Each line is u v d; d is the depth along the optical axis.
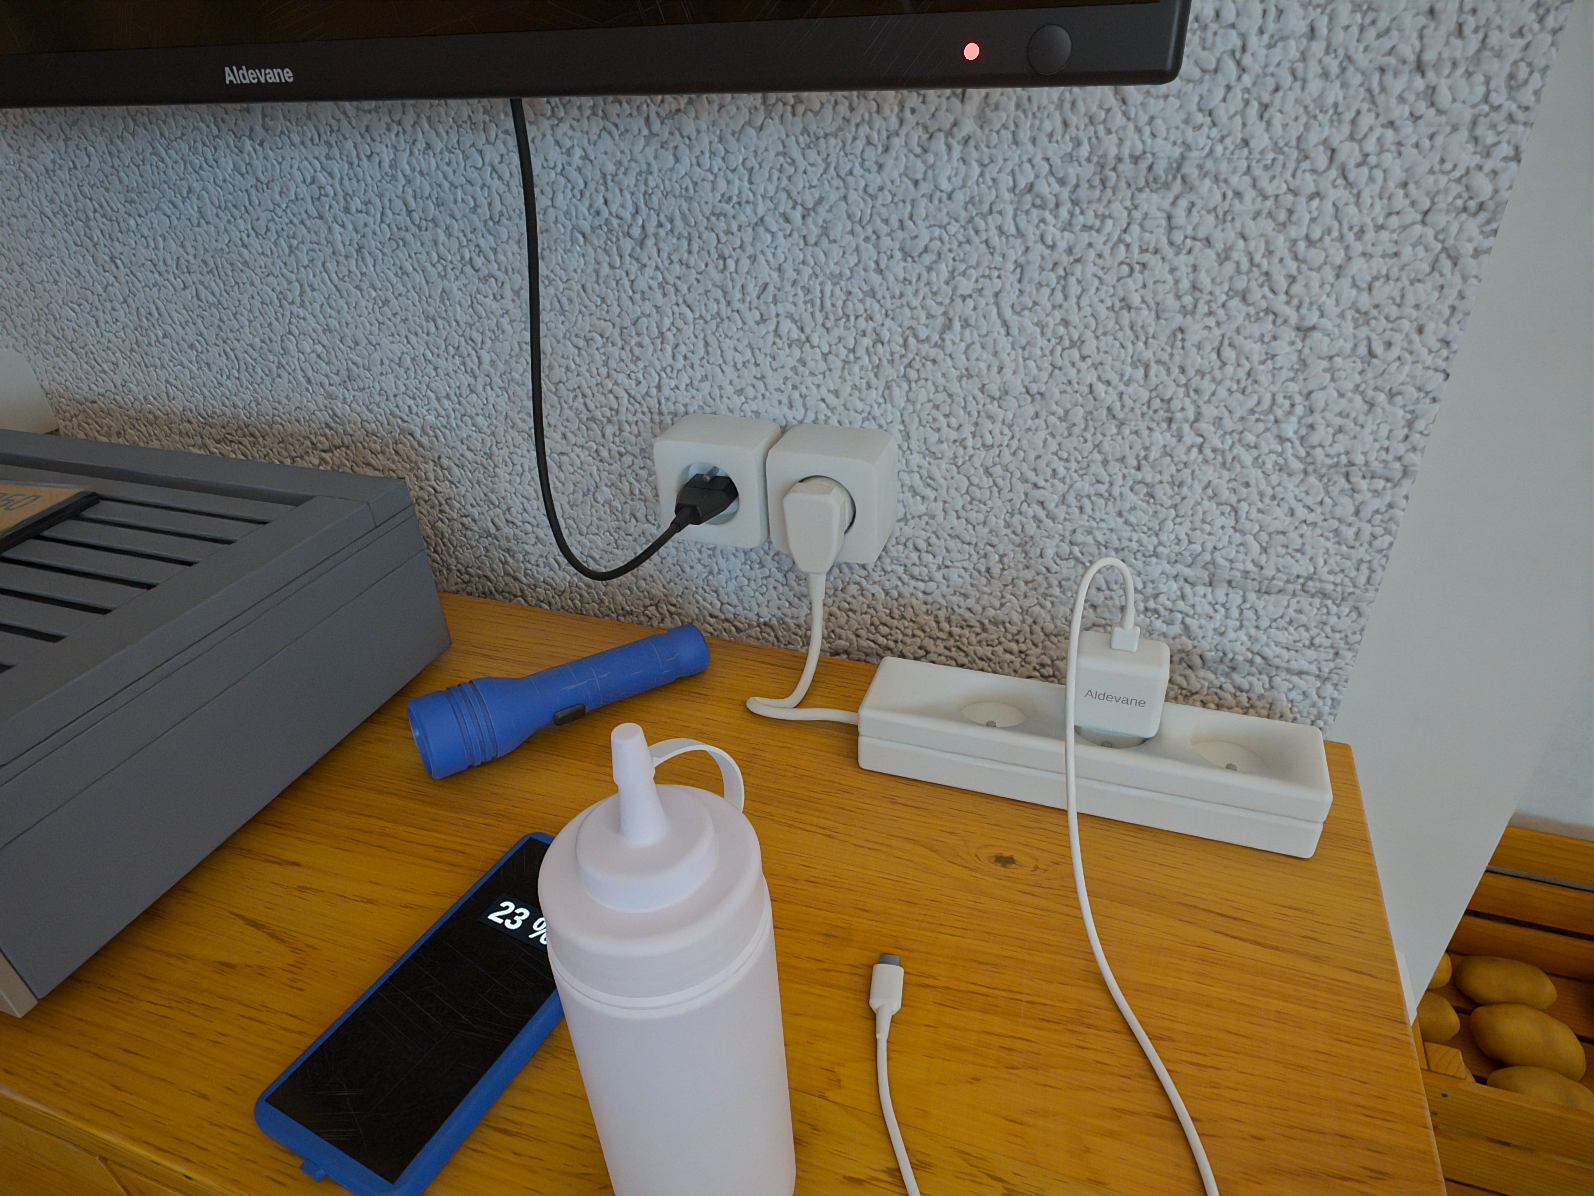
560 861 0.233
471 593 0.713
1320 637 0.509
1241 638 0.525
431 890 0.429
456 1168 0.323
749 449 0.520
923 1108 0.335
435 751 0.467
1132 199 0.431
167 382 0.704
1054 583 0.546
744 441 0.525
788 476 0.519
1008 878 0.422
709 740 0.512
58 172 0.634
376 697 0.524
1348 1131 0.322
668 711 0.535
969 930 0.399
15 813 0.353
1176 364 0.462
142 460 0.560
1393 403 0.439
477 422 0.625
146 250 0.644
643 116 0.485
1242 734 0.452
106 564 0.448
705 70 0.333
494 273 0.562
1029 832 0.445
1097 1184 0.311
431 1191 0.317
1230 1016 0.361
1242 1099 0.333
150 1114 0.344
